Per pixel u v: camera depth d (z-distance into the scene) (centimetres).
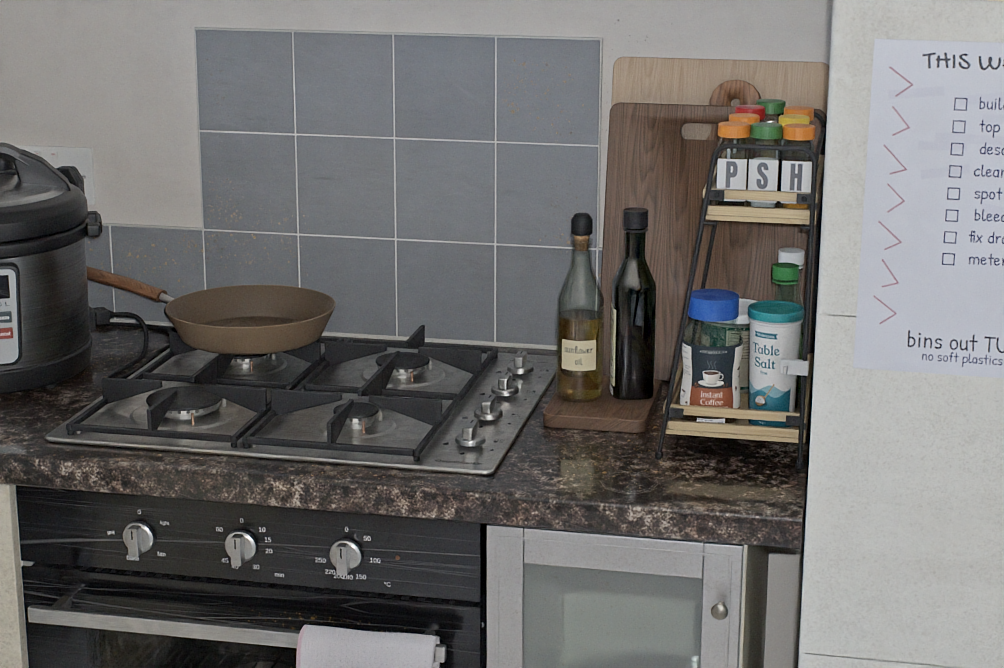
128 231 274.2
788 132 207.6
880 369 178.7
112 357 259.8
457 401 233.4
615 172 248.5
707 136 248.7
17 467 218.5
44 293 239.9
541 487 208.3
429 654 209.1
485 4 254.3
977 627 183.7
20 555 226.4
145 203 273.2
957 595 183.3
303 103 263.0
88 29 267.8
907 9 169.2
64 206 240.8
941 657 185.4
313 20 260.2
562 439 225.0
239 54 263.0
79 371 248.8
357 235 266.6
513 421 229.7
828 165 174.6
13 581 225.3
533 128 256.8
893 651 186.3
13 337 236.0
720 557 204.5
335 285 269.4
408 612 214.8
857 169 174.1
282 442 217.7
